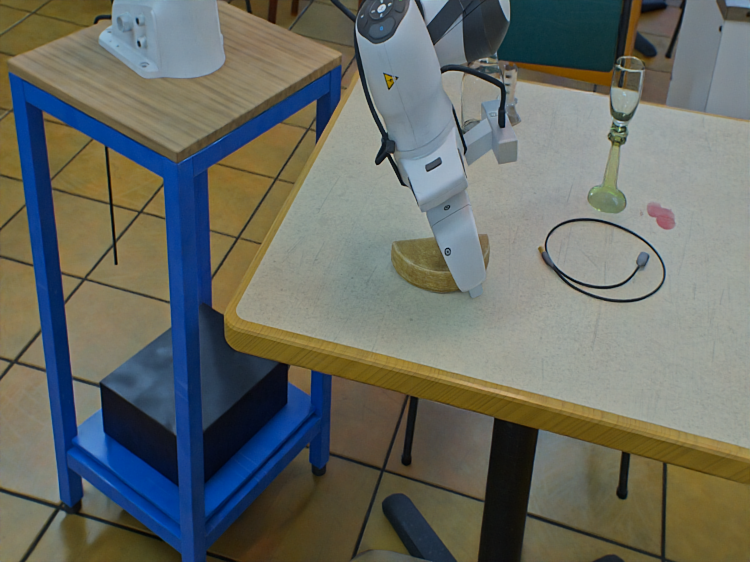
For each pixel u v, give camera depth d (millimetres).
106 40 1695
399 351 1187
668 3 4388
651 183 1533
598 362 1199
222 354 2004
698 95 2381
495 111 1235
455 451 2235
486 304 1270
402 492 2131
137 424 1892
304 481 2136
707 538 2106
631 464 2249
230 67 1681
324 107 1780
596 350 1216
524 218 1432
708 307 1300
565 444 2280
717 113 2311
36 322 2471
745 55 2249
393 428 2276
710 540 2103
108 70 1635
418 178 1165
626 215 1458
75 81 1596
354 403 2330
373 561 1371
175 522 1839
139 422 1885
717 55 2255
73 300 2545
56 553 1959
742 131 1681
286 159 3160
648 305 1294
